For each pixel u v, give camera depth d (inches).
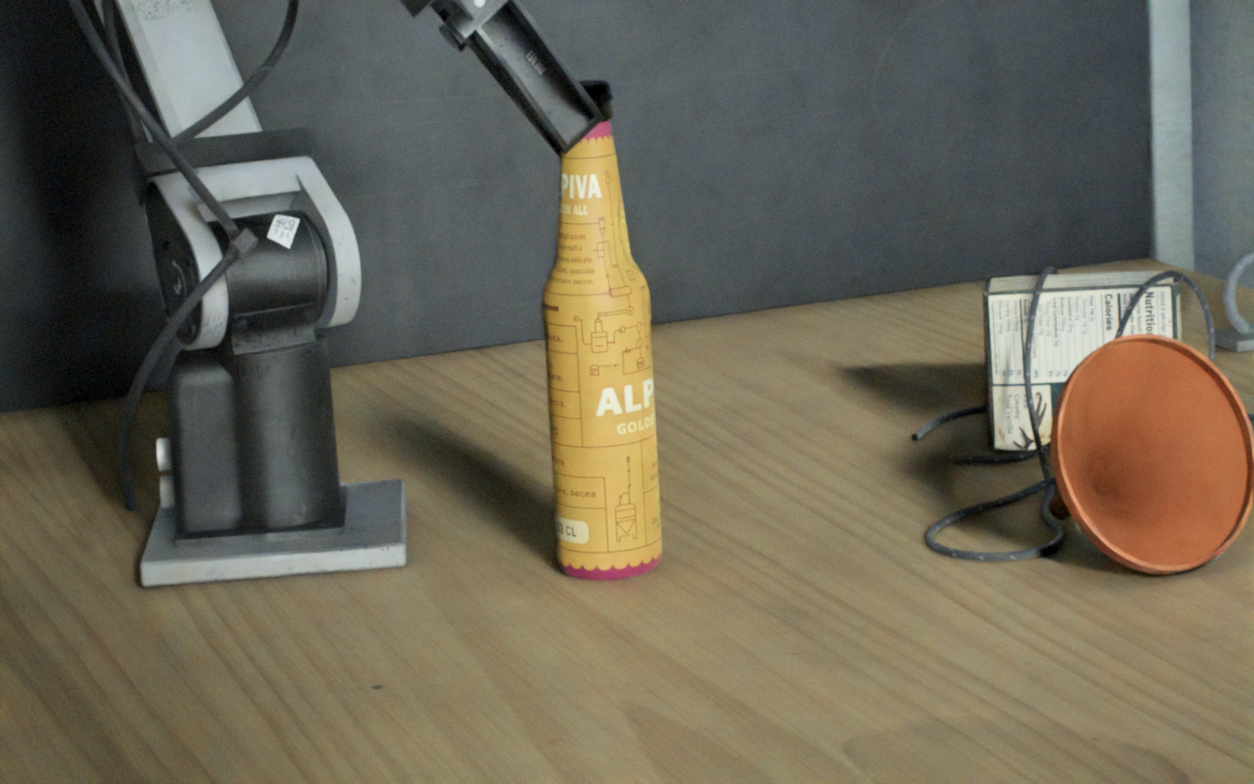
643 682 53.47
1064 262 88.38
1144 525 59.06
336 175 80.29
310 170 63.86
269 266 61.85
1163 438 59.63
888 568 59.46
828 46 84.62
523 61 58.15
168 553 61.80
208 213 63.20
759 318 84.09
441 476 68.82
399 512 63.88
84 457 72.77
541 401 75.65
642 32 82.63
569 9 81.78
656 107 83.13
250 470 62.42
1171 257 89.61
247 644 57.11
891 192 86.05
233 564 61.33
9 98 76.94
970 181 86.87
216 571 61.34
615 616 57.44
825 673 53.34
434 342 82.02
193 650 56.94
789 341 80.86
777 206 84.89
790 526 62.89
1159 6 88.08
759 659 54.34
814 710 51.43
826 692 52.32
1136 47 88.03
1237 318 76.77
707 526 63.29
